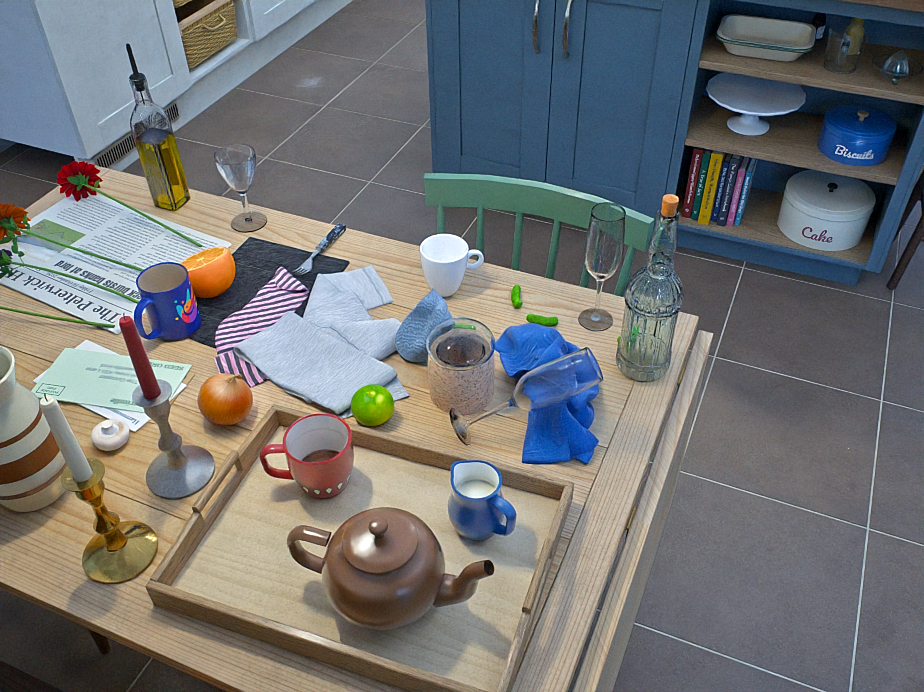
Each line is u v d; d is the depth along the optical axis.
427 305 1.339
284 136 3.429
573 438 1.214
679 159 2.597
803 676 1.772
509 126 2.765
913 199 2.732
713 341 2.521
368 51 4.004
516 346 1.369
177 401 1.324
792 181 2.679
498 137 2.808
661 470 1.252
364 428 1.223
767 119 2.632
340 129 3.467
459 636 1.023
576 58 2.521
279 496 1.178
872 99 2.560
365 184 3.164
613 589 1.110
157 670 1.795
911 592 1.911
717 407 2.328
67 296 1.506
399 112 3.566
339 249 1.607
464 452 1.243
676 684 1.762
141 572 1.100
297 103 3.633
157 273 1.416
